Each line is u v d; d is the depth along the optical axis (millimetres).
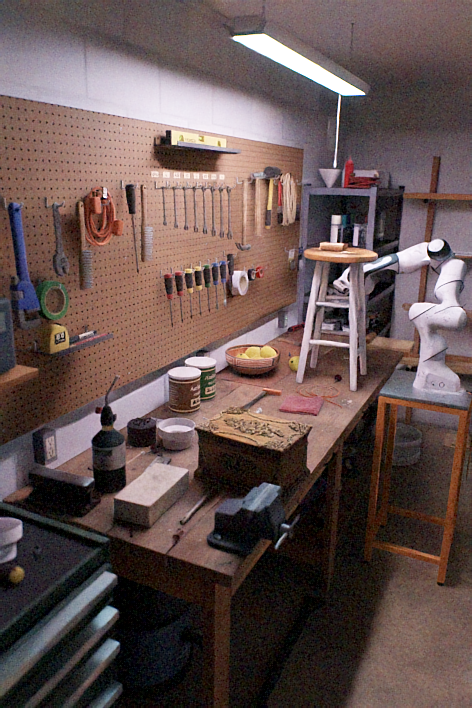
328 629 2420
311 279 3981
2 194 1507
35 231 1627
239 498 1701
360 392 2595
